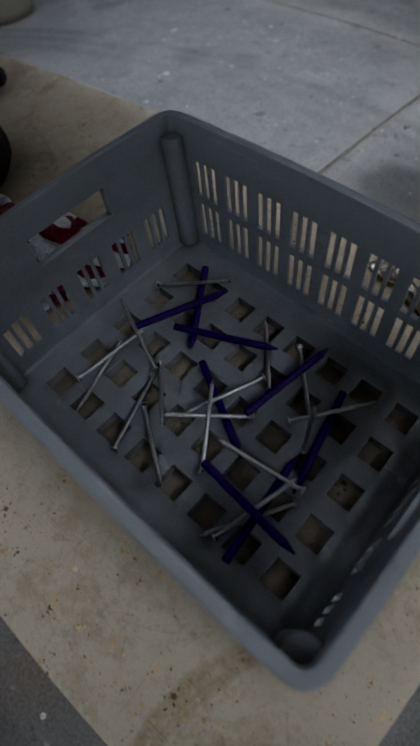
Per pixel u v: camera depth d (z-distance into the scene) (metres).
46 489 0.412
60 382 0.466
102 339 0.476
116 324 0.488
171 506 0.389
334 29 1.340
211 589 0.210
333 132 1.036
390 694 0.326
